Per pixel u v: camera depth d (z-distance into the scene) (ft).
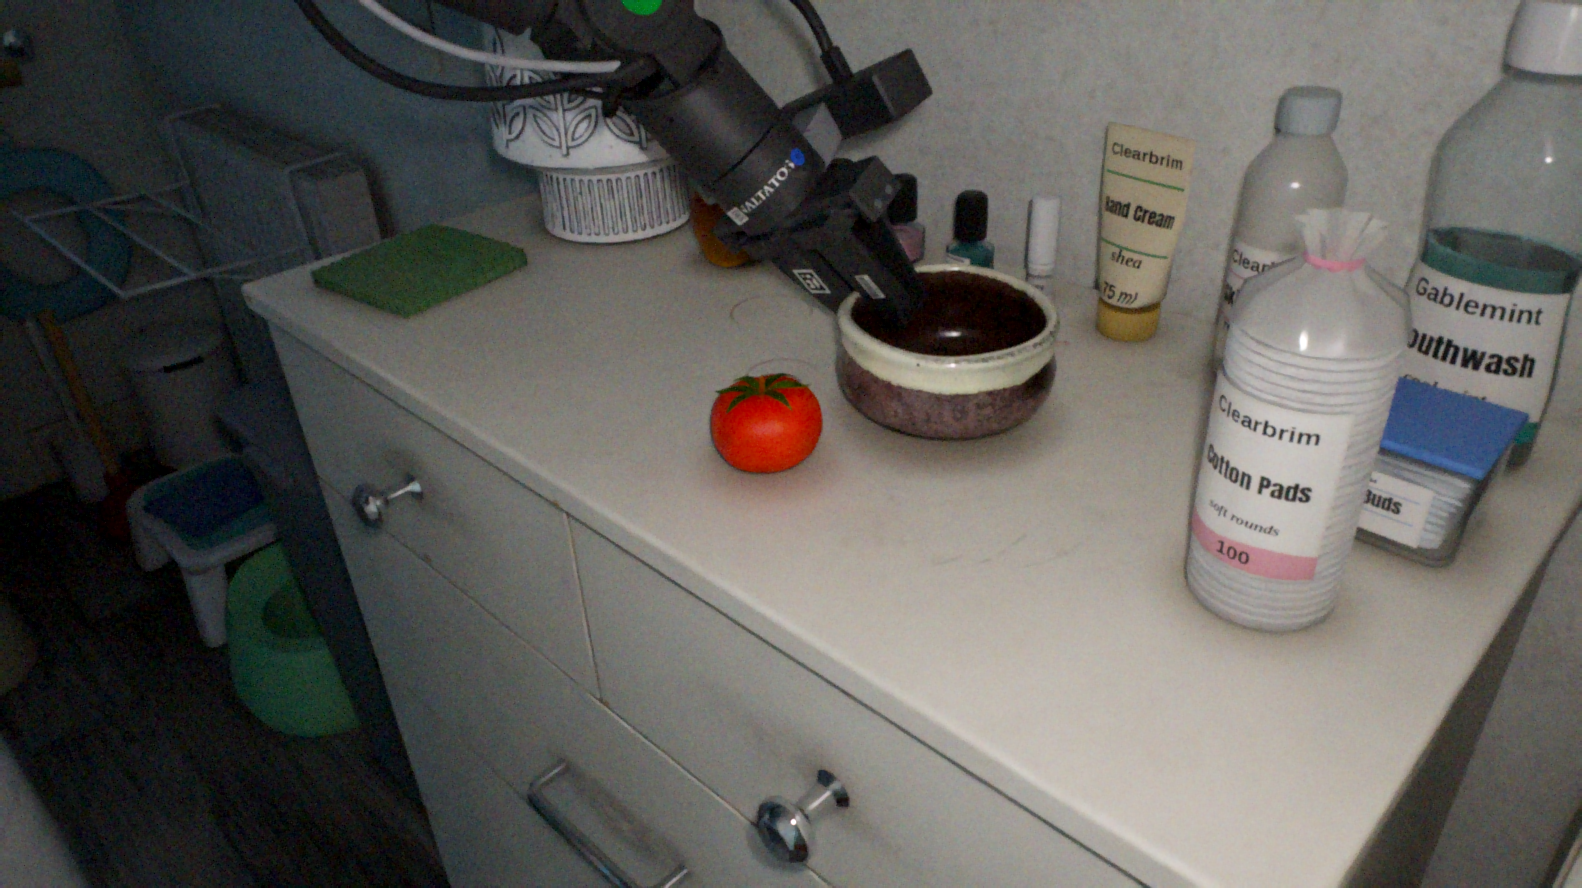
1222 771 1.272
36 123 6.528
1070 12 2.284
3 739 2.026
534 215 3.018
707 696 1.847
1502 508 1.682
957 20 2.485
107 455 6.518
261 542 5.794
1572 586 2.040
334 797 4.870
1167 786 1.257
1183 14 2.120
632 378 2.171
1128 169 2.110
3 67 6.101
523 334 2.367
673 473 1.868
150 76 6.689
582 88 1.722
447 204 4.609
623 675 2.059
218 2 5.471
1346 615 1.491
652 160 2.629
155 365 6.756
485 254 2.669
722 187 1.839
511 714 2.622
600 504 1.800
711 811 2.027
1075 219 2.477
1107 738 1.323
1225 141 2.163
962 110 2.574
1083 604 1.534
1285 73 2.032
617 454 1.929
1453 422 1.557
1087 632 1.484
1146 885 1.216
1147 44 2.195
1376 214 2.019
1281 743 1.304
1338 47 1.951
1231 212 2.213
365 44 4.549
